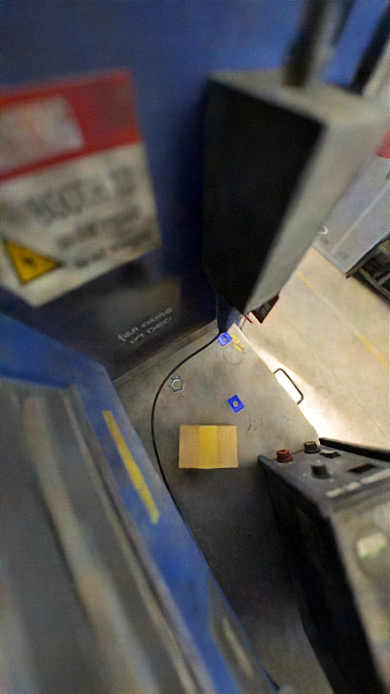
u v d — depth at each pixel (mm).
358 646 177
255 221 166
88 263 199
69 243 169
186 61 110
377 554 189
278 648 326
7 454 124
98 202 154
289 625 341
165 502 291
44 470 158
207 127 148
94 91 100
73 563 133
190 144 157
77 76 93
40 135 103
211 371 561
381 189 1312
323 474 294
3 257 144
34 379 188
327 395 1434
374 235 1518
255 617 346
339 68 159
